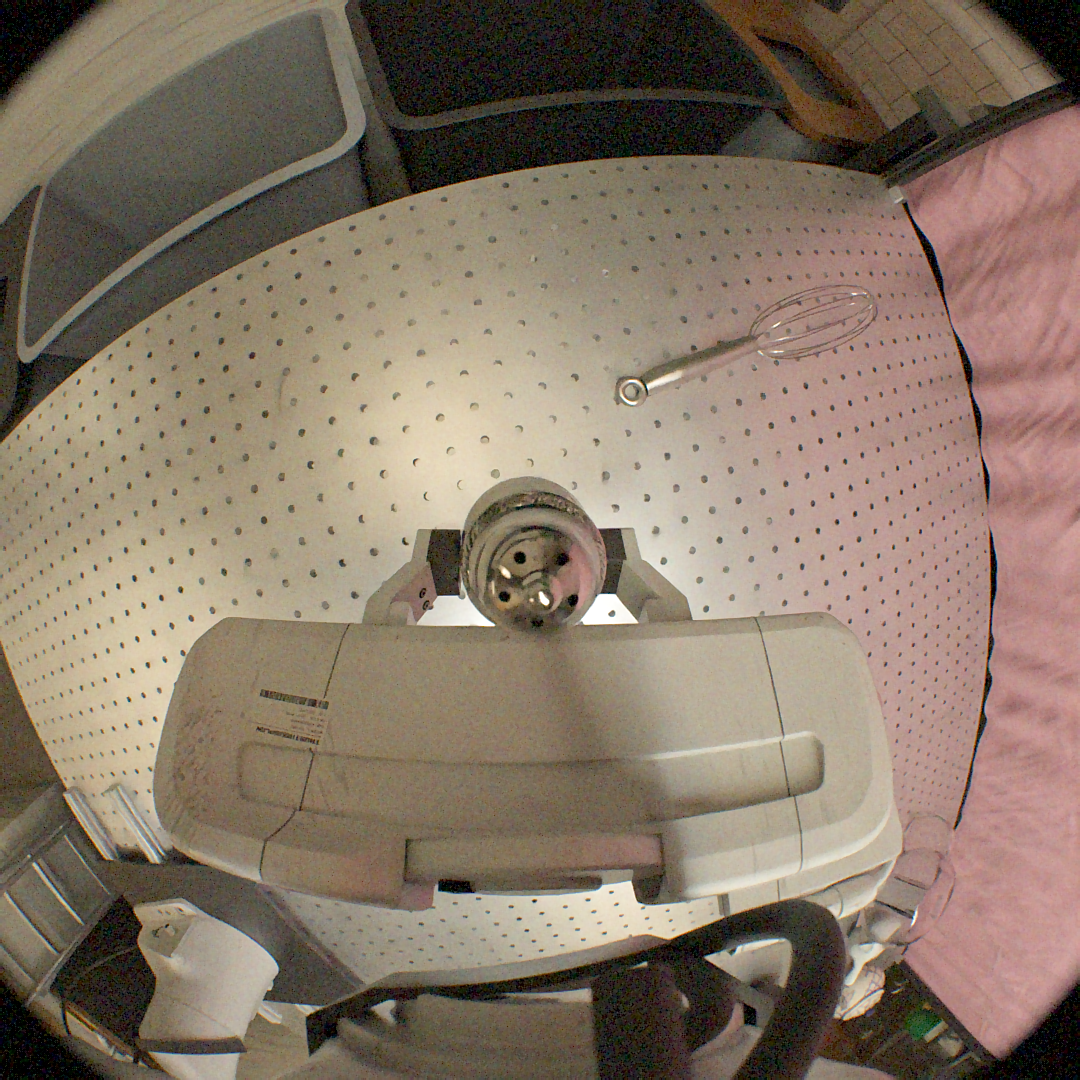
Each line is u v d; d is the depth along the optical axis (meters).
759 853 0.080
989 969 0.269
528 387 0.336
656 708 0.107
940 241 0.352
